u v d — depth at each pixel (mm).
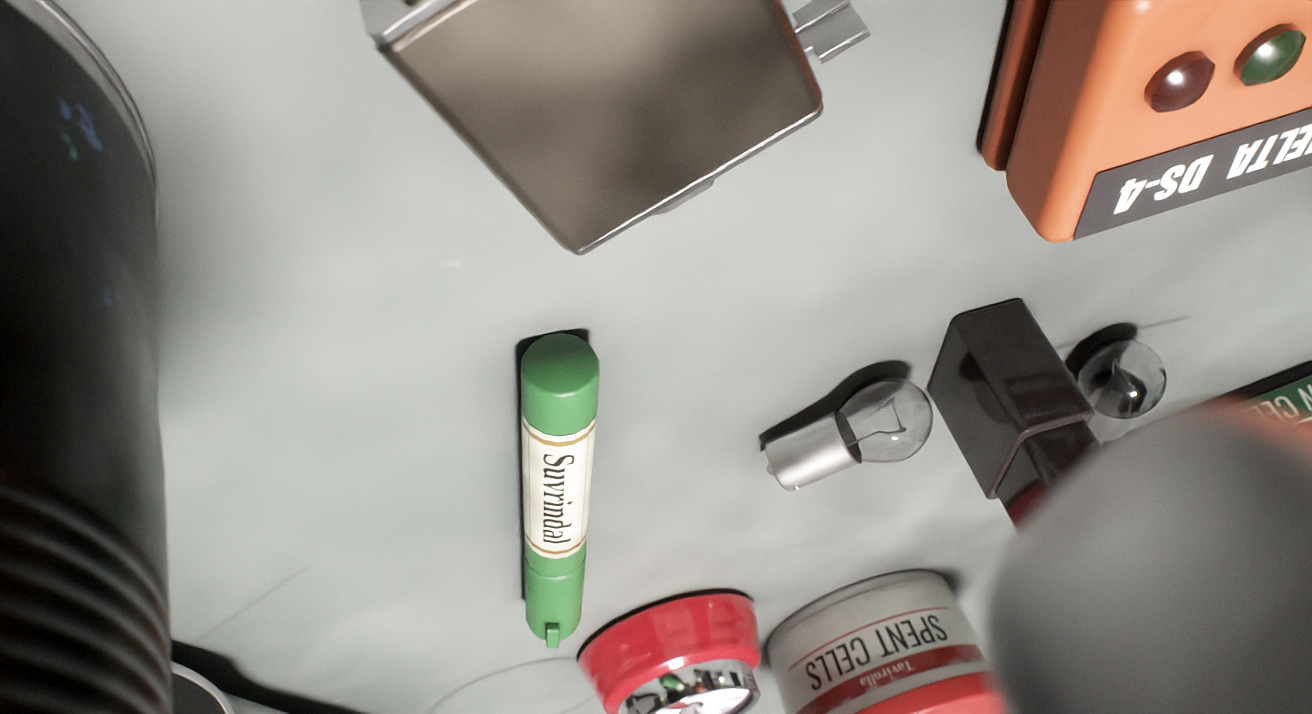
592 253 205
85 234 120
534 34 124
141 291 133
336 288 192
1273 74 167
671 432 270
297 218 176
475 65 125
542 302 213
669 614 356
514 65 126
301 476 237
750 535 339
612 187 148
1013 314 263
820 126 195
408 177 176
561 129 136
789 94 144
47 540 94
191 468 223
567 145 139
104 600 99
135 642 102
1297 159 196
